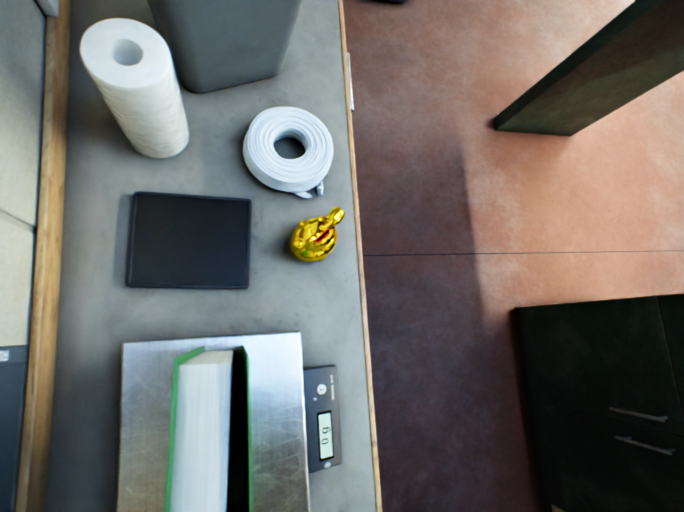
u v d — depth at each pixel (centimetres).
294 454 66.2
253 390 66.3
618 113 231.5
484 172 200.8
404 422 167.7
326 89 84.9
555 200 208.9
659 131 237.1
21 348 46.7
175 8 55.3
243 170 77.2
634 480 130.7
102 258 68.2
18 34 59.5
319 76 85.0
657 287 215.5
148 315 68.4
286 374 68.1
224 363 37.8
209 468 35.5
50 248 62.8
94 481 62.3
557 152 215.1
